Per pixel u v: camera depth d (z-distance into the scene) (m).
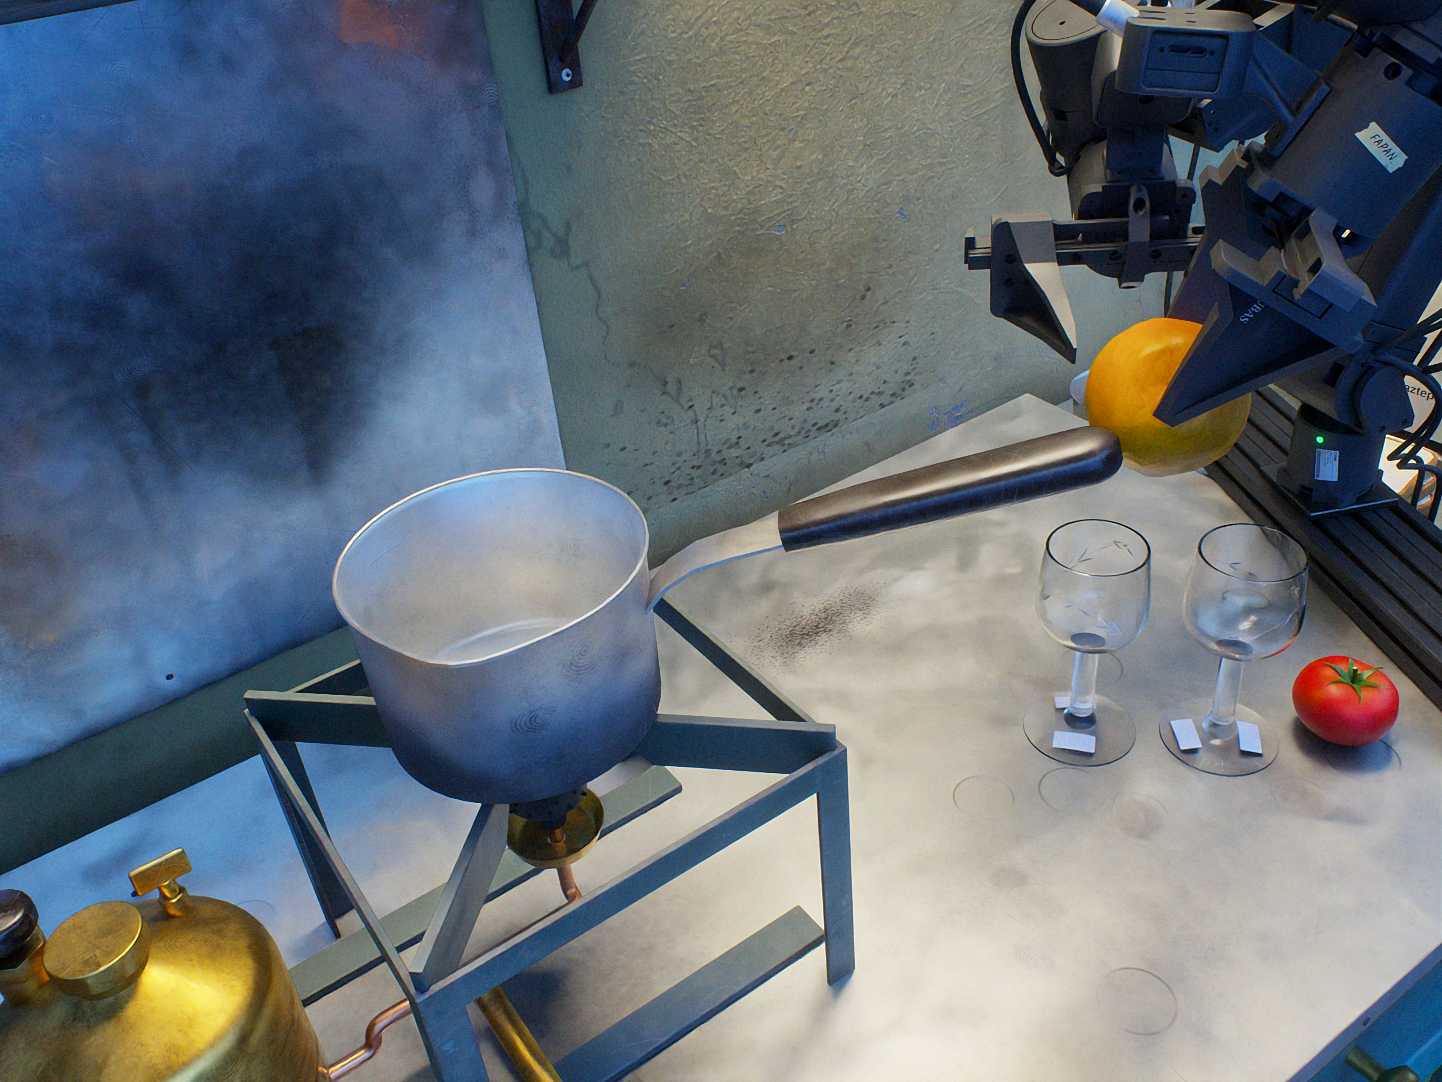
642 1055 0.655
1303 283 0.460
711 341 1.023
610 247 0.930
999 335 1.227
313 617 0.915
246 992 0.553
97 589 0.814
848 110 1.002
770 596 0.970
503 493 0.627
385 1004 0.700
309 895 0.767
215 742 0.918
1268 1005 0.657
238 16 0.719
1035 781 0.794
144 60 0.702
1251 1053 0.636
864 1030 0.663
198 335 0.781
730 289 1.011
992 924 0.710
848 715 0.856
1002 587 0.956
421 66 0.789
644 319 0.975
